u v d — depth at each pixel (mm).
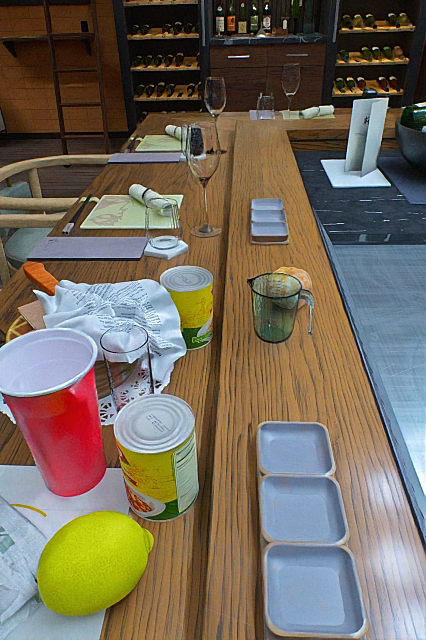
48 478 479
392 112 2082
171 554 440
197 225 1090
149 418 448
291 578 367
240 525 413
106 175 1431
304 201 1072
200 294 652
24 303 822
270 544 377
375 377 639
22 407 409
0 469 526
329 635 322
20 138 5162
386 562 383
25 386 476
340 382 563
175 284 661
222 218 1121
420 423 639
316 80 4154
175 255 956
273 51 4048
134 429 437
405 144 1342
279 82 4179
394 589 365
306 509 416
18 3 4448
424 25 3877
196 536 454
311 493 429
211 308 689
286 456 465
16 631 389
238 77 4175
